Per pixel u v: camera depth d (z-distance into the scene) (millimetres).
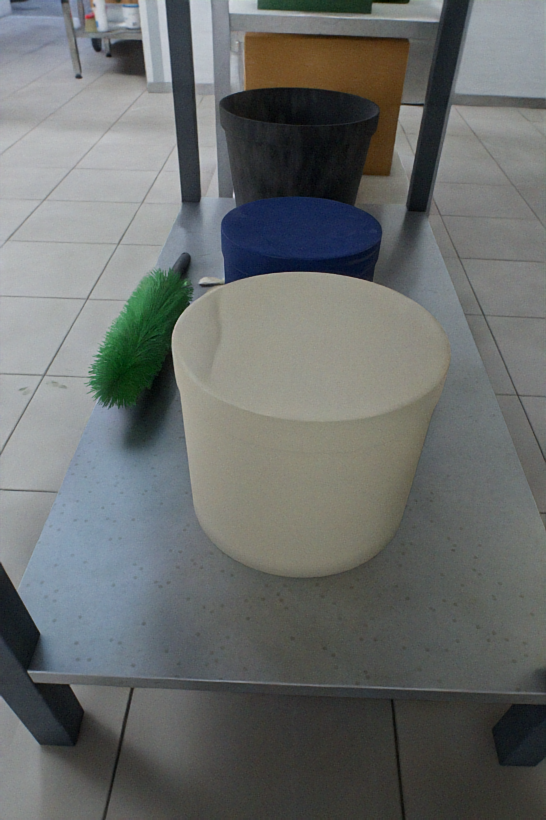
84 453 707
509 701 517
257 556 573
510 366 1207
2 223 1664
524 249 1634
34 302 1341
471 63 2745
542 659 528
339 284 587
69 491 661
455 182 2026
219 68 1203
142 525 629
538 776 633
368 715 676
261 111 1093
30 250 1539
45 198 1816
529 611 565
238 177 1017
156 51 2750
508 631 548
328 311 548
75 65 3025
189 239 1162
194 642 531
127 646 526
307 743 652
